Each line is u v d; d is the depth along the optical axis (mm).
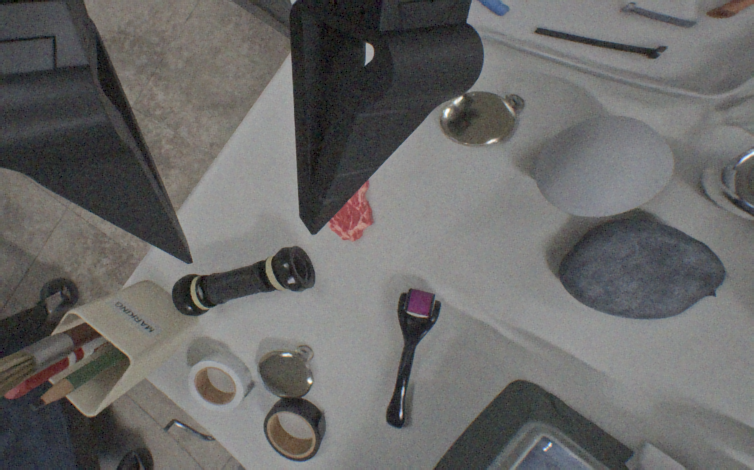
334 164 111
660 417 308
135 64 1323
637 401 310
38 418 1206
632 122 266
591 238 298
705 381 300
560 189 273
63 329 370
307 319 387
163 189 118
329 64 121
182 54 1265
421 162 352
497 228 333
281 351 385
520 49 314
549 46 316
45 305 1287
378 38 85
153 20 1298
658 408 307
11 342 1246
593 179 259
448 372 347
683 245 280
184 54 1263
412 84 84
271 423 384
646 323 305
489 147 334
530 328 326
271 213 397
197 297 380
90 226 1392
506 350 332
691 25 289
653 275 285
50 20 66
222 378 417
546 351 323
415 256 354
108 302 382
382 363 364
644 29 298
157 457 1310
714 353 298
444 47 84
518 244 328
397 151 358
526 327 327
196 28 1248
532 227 325
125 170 88
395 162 359
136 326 369
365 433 370
